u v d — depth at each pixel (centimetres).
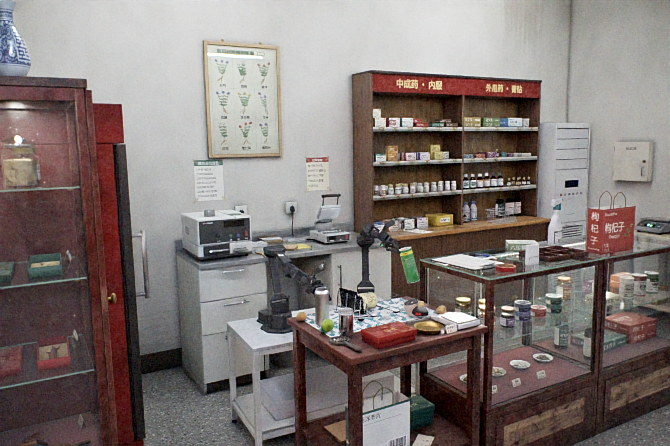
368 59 448.9
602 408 297.1
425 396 292.3
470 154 494.0
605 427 300.4
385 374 319.5
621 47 517.1
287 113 419.0
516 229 497.6
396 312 265.6
